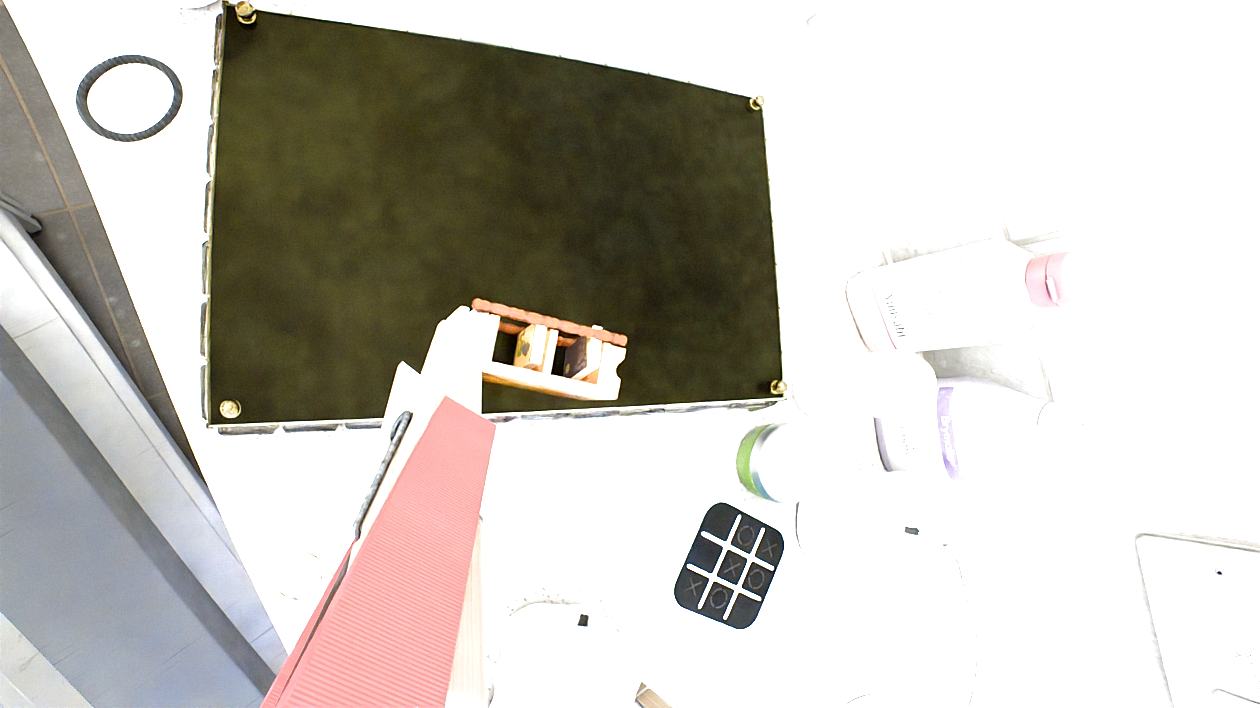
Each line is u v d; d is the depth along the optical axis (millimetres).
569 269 316
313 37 265
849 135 455
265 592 267
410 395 101
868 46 411
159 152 258
